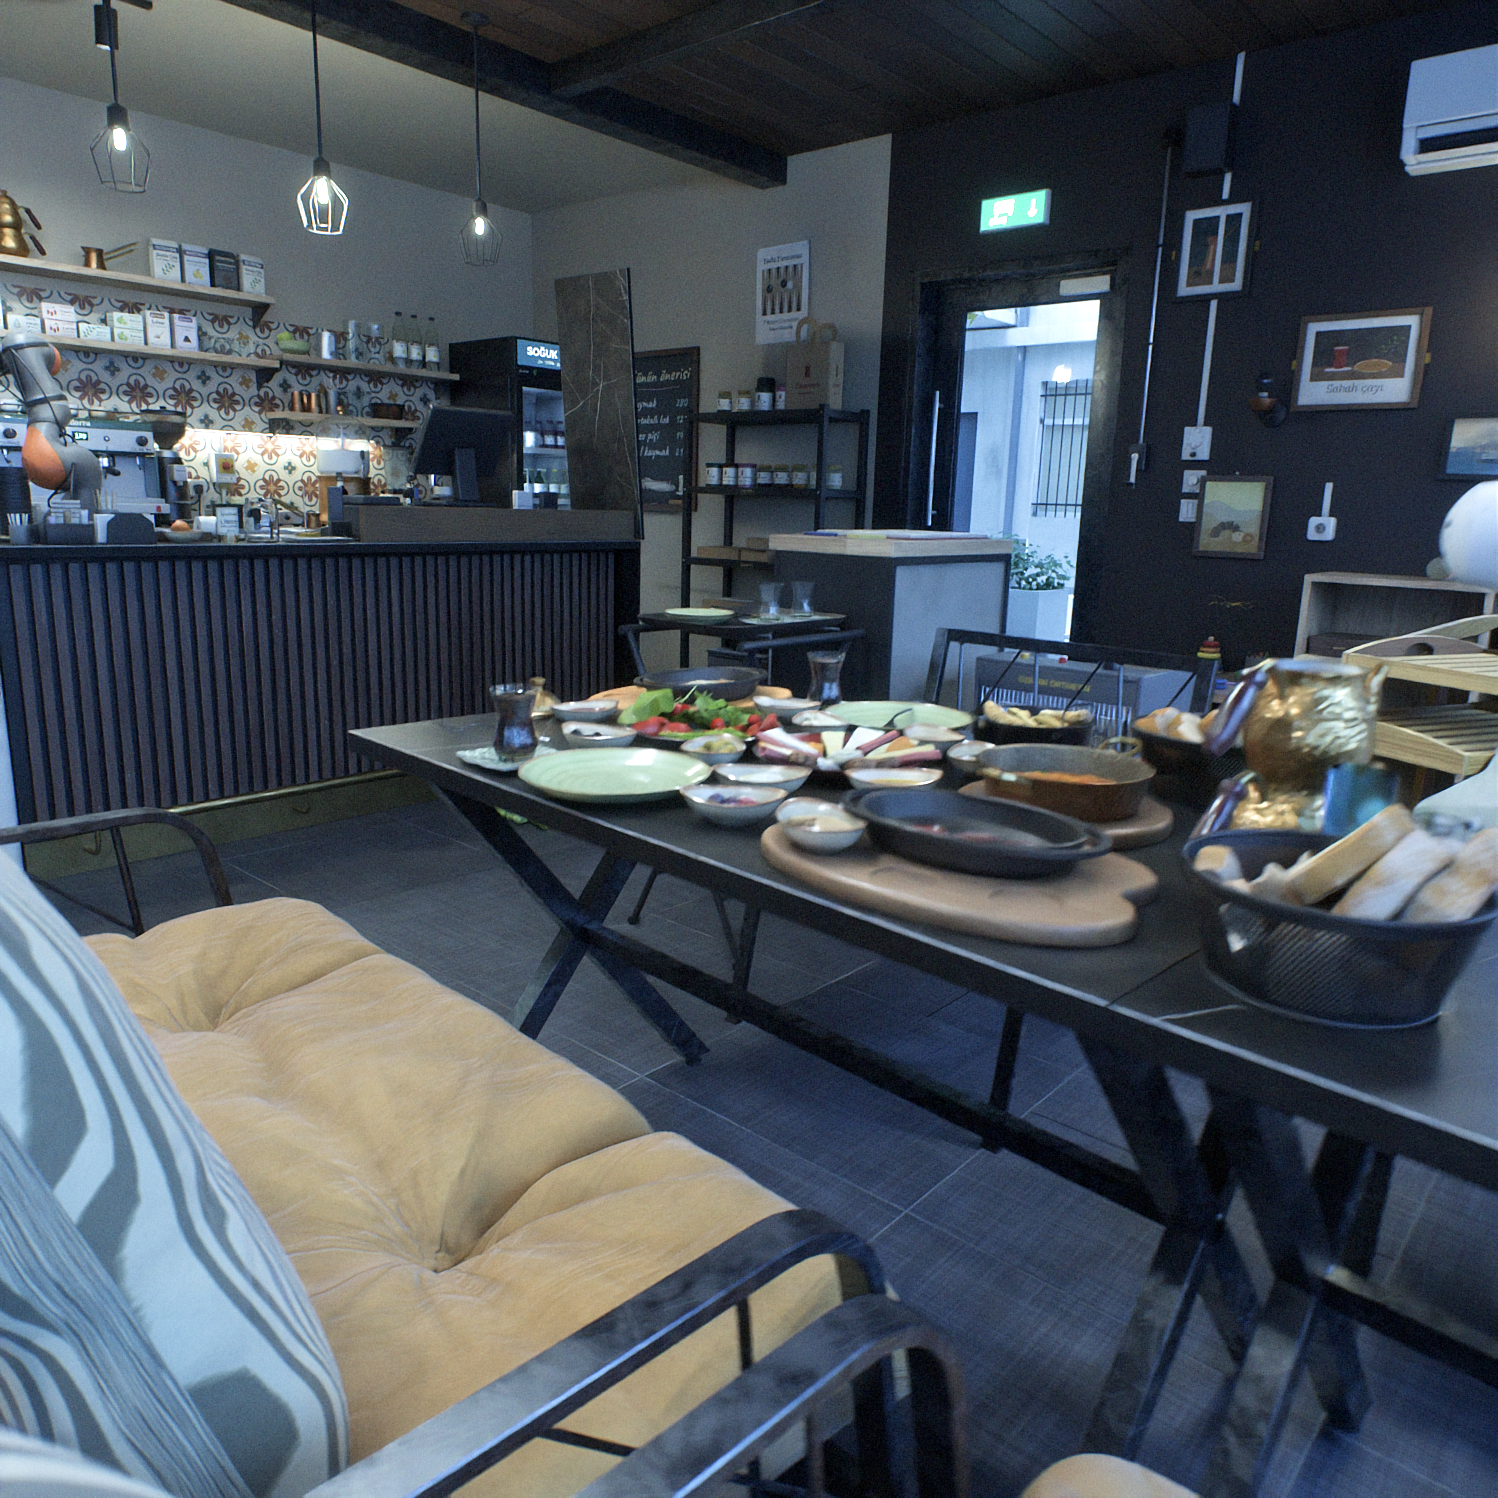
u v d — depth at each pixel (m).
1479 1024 0.779
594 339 4.298
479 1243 0.998
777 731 1.519
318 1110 1.097
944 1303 1.546
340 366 5.598
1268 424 4.049
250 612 3.375
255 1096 1.124
